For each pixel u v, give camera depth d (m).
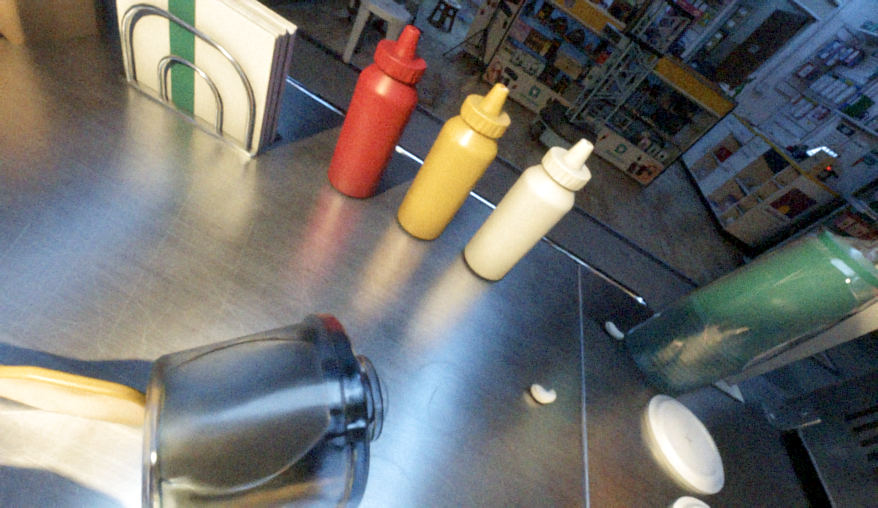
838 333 0.411
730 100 3.382
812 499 0.432
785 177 3.906
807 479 0.452
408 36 0.307
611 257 2.640
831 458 0.439
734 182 4.491
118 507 0.183
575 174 0.324
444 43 4.134
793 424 0.489
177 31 0.323
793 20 4.754
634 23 2.731
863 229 3.184
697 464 0.371
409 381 0.297
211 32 0.315
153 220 0.285
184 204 0.306
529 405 0.335
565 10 3.322
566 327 0.430
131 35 0.339
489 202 0.631
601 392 0.387
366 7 2.440
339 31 3.021
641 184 4.102
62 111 0.311
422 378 0.304
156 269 0.263
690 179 5.280
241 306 0.274
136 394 0.180
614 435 0.358
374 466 0.245
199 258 0.282
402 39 0.310
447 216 0.390
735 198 4.571
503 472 0.283
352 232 0.373
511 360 0.360
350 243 0.362
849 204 3.145
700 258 3.450
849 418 0.444
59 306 0.224
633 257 2.806
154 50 0.341
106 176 0.291
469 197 0.516
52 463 0.182
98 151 0.302
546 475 0.298
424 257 0.397
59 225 0.253
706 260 3.488
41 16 0.339
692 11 3.207
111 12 0.421
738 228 4.115
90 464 0.188
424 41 3.857
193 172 0.331
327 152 0.437
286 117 0.444
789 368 2.790
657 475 0.350
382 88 0.321
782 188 3.768
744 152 4.478
